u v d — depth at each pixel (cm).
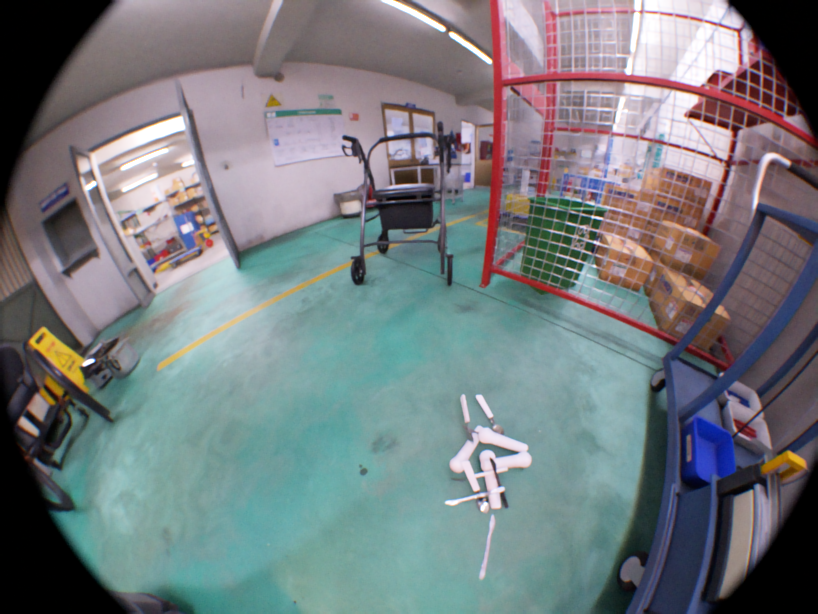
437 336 85.9
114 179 167.2
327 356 80.0
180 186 390.3
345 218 315.8
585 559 19.9
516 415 54.7
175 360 76.1
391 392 65.6
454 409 59.0
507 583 20.6
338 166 295.8
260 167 213.8
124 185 224.0
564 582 17.3
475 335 84.5
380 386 67.7
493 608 16.5
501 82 54.9
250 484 38.1
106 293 105.4
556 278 98.4
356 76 234.2
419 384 67.5
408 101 321.0
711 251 54.3
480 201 367.5
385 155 347.7
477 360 73.8
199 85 105.7
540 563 22.6
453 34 150.3
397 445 50.9
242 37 84.6
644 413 43.9
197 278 181.7
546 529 28.5
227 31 67.0
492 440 45.6
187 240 371.6
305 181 269.4
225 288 145.6
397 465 46.3
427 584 22.6
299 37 120.1
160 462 33.9
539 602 15.2
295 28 92.5
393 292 116.6
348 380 70.1
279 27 83.6
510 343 78.9
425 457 47.8
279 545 26.7
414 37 159.9
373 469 45.5
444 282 121.7
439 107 377.3
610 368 61.2
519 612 14.5
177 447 40.7
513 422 53.0
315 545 28.5
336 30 125.6
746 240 16.7
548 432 48.5
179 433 45.2
